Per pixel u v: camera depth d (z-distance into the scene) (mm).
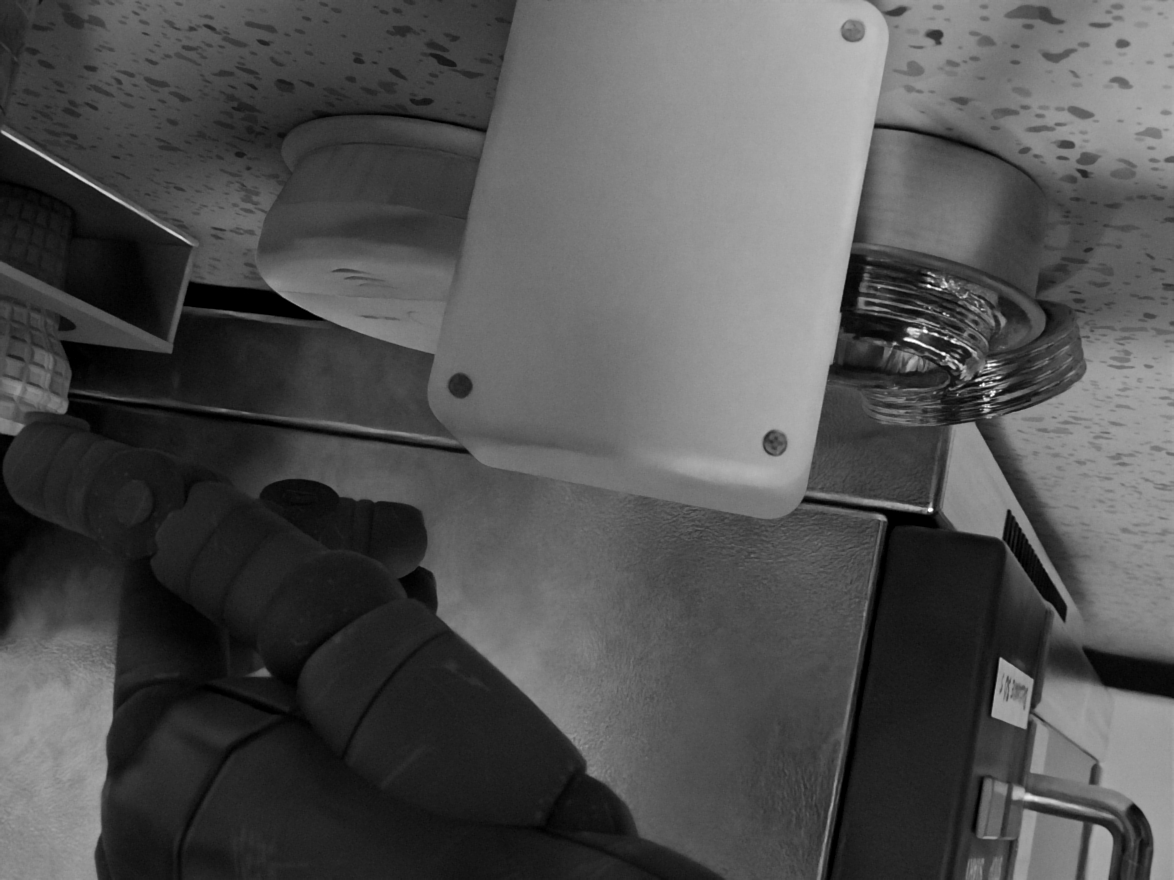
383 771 197
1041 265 369
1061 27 255
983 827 435
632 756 457
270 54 340
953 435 447
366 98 354
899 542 443
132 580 241
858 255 301
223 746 202
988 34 263
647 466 245
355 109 363
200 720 206
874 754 431
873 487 449
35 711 543
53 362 480
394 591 218
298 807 196
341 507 270
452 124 359
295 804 196
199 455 544
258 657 273
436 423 510
